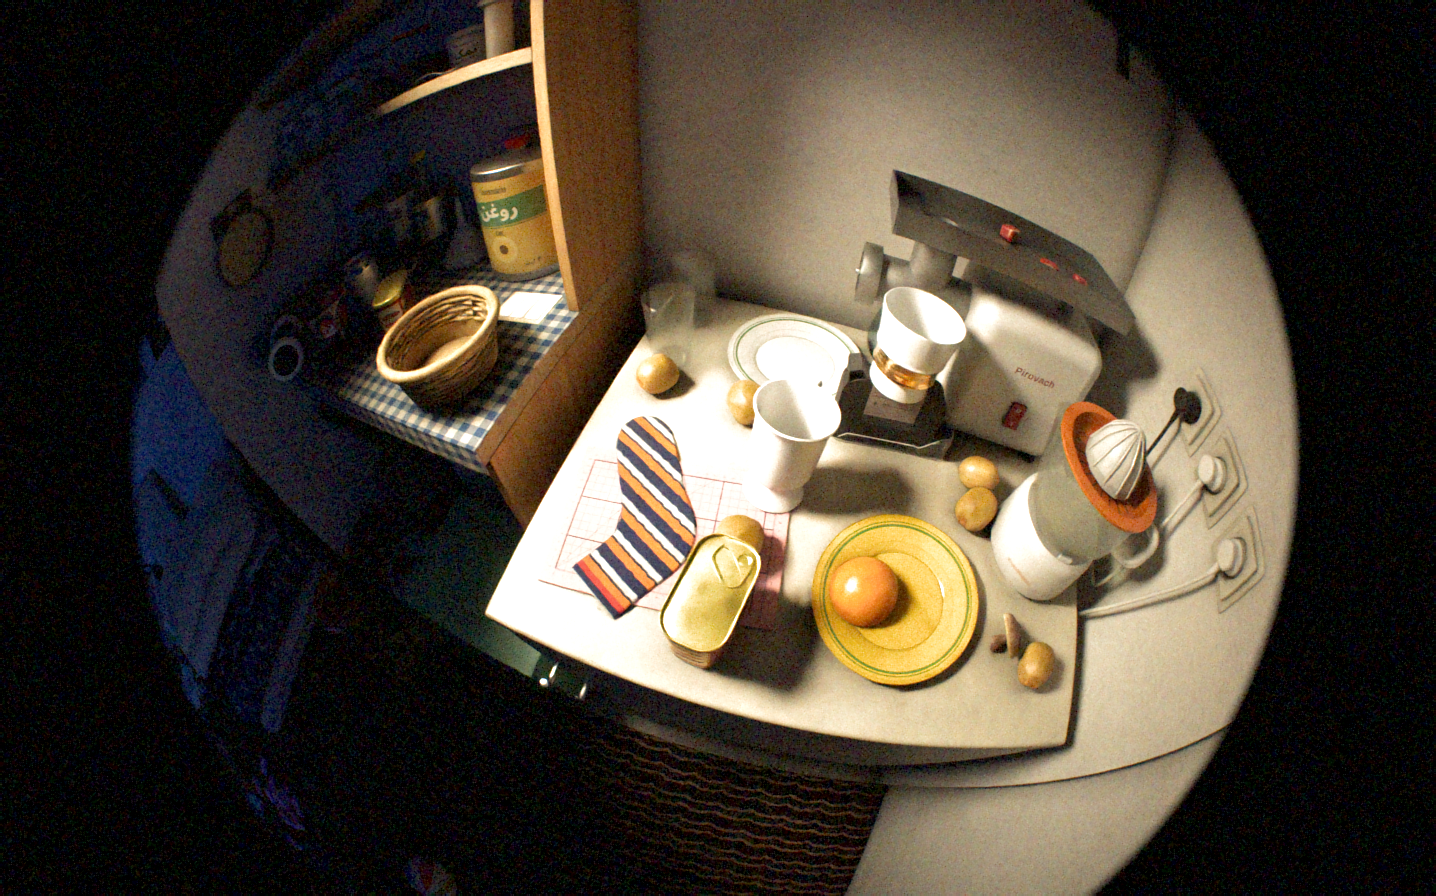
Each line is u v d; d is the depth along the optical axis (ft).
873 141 1.560
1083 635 1.410
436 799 2.656
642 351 2.156
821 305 2.361
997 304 1.362
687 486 1.702
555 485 1.702
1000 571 1.486
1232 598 0.488
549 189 1.453
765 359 2.110
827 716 1.211
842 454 1.814
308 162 1.834
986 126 1.265
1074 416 1.150
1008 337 1.371
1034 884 0.691
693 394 1.991
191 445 3.376
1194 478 0.882
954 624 1.336
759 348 2.156
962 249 1.206
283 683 2.683
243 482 3.859
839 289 2.246
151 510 1.928
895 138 1.507
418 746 2.989
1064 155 1.158
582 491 1.678
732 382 2.039
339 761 2.549
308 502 3.115
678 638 1.112
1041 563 1.247
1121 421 0.995
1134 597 1.121
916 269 1.517
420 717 3.197
